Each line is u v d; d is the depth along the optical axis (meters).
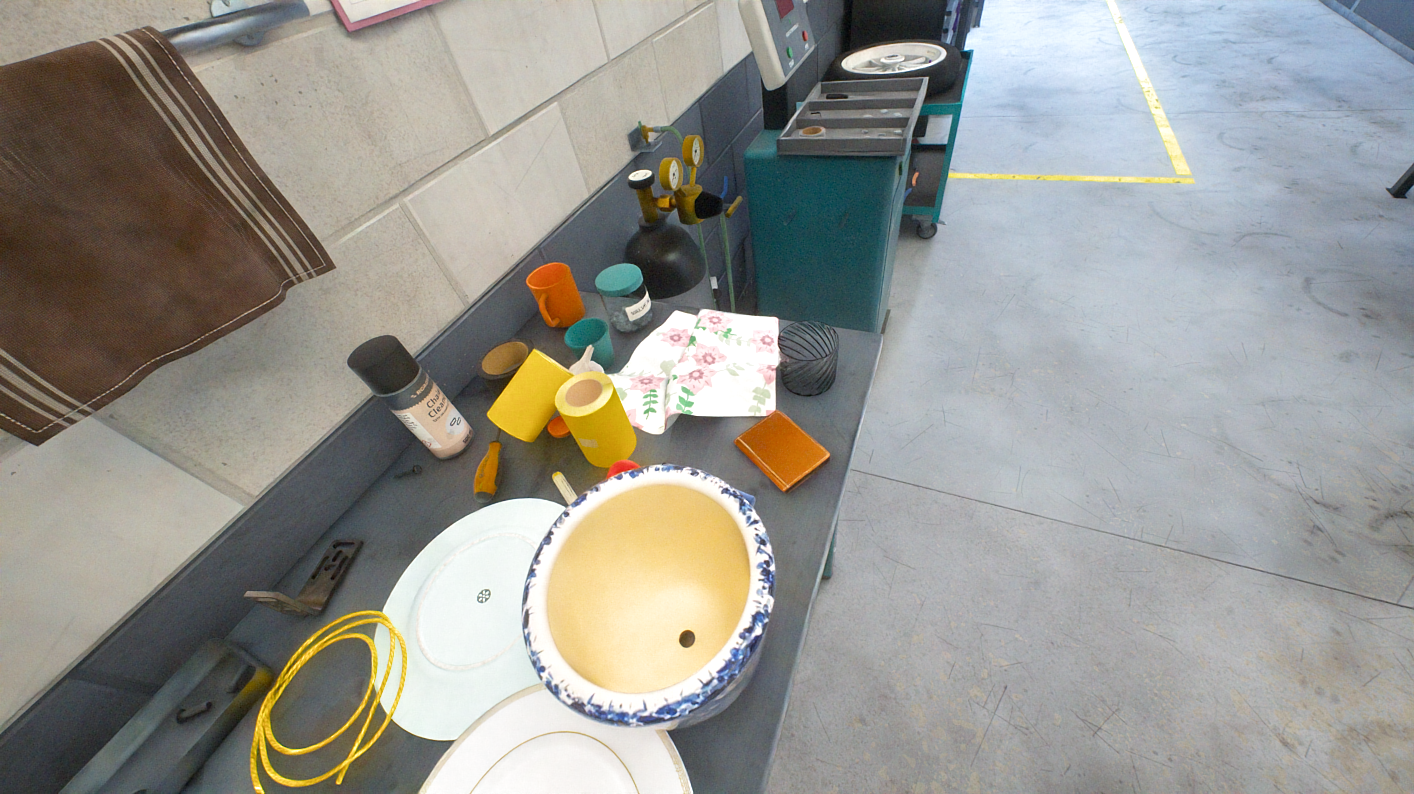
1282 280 1.914
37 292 0.375
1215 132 2.751
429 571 0.602
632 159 1.187
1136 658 1.166
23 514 0.441
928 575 1.368
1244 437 1.500
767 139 1.447
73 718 0.495
